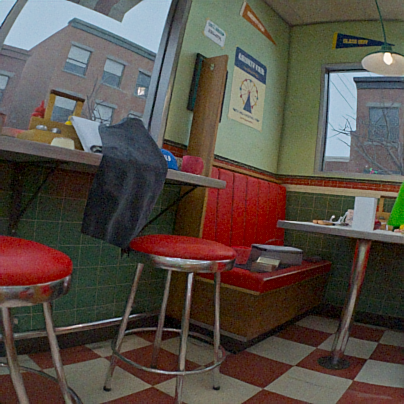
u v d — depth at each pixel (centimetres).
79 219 135.5
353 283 143.6
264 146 247.6
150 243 99.1
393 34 210.7
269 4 235.0
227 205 194.5
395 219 159.3
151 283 172.1
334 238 234.4
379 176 219.3
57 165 94.2
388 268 208.3
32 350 118.9
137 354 140.7
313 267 201.2
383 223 183.8
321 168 253.4
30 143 78.5
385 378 122.3
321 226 135.7
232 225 199.2
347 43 235.9
